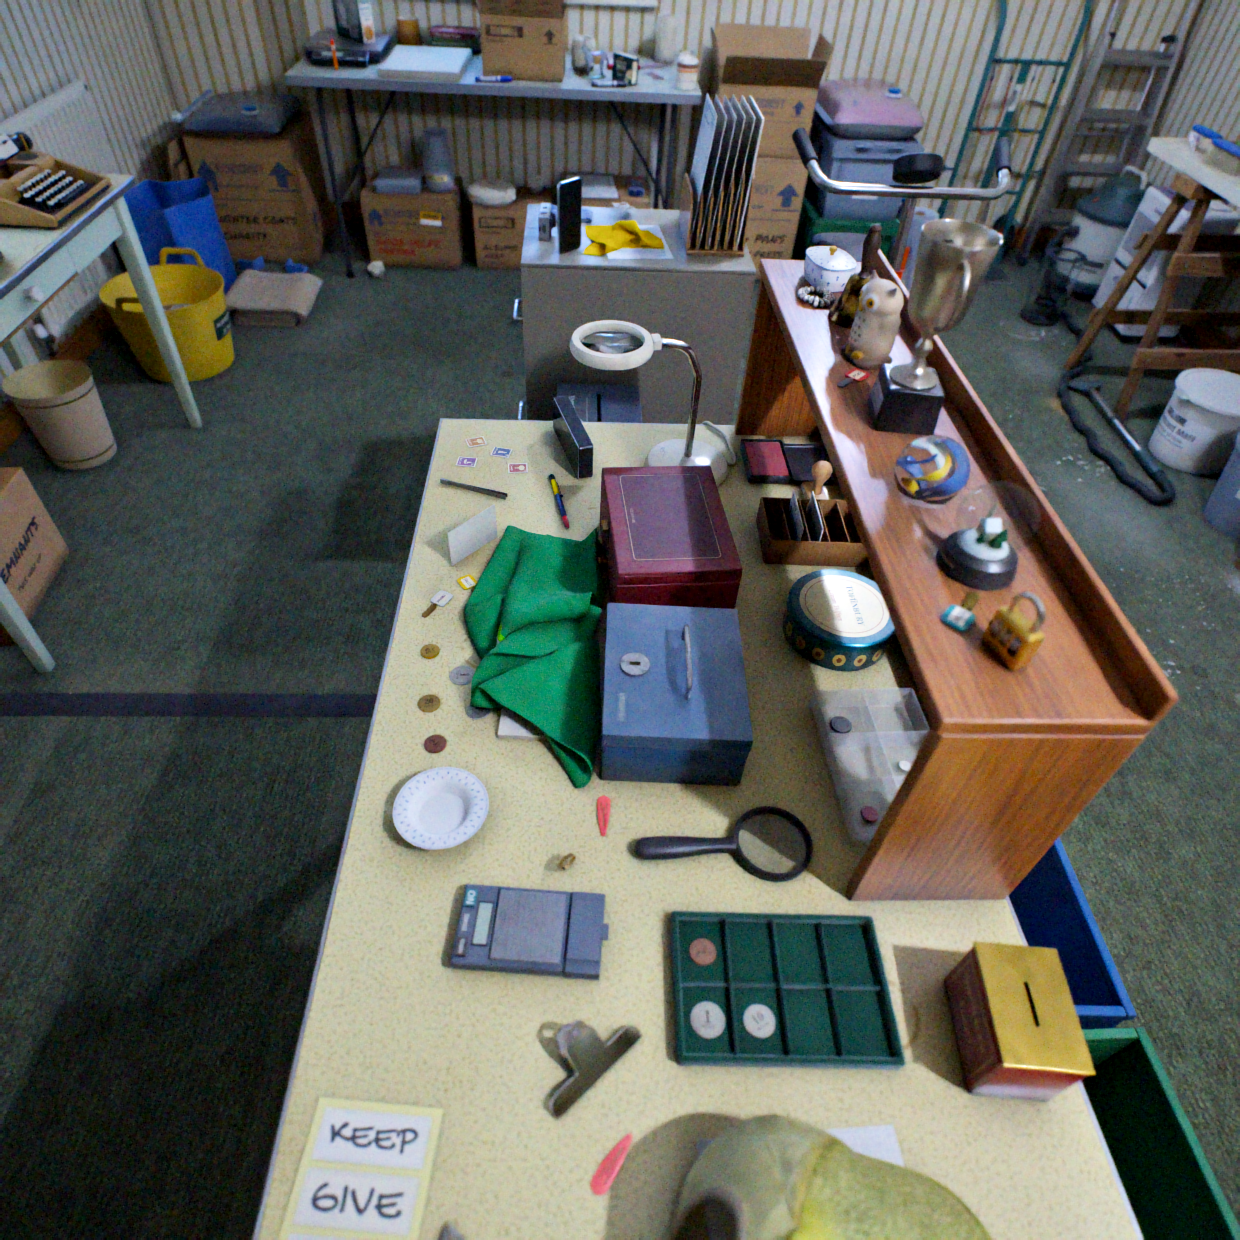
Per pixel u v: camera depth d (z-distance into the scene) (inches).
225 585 85.34
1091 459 110.26
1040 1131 26.91
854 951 30.67
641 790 35.47
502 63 120.14
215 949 58.80
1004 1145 26.58
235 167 131.83
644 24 136.38
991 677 25.16
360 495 97.25
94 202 80.55
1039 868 57.79
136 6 130.05
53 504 93.39
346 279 139.60
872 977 30.02
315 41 125.41
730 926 31.13
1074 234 141.77
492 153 149.56
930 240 29.82
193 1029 55.00
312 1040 27.82
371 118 144.99
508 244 142.66
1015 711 24.24
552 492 50.45
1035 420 116.88
